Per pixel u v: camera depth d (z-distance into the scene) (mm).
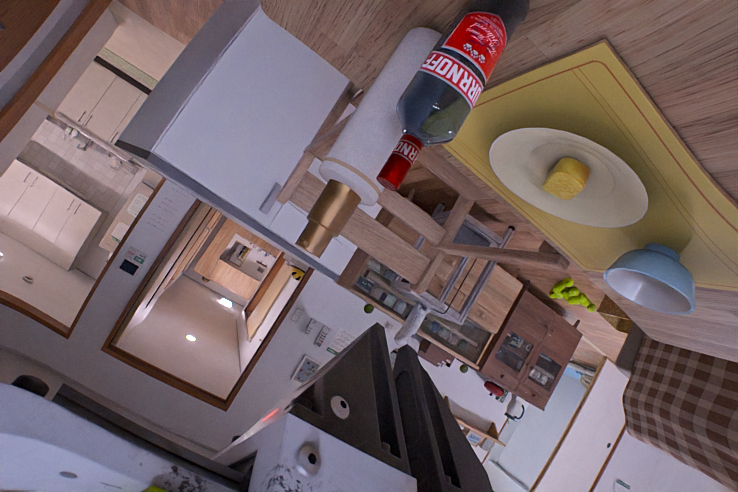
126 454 65
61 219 4452
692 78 219
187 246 3326
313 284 2993
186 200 2673
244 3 1321
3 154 2595
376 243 977
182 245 2968
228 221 9114
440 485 108
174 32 2499
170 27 2448
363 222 958
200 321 6157
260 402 2932
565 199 377
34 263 4036
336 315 3070
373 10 324
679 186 292
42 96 2590
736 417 1283
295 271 4375
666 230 354
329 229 302
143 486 65
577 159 339
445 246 1012
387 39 352
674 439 1427
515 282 3062
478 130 398
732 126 235
